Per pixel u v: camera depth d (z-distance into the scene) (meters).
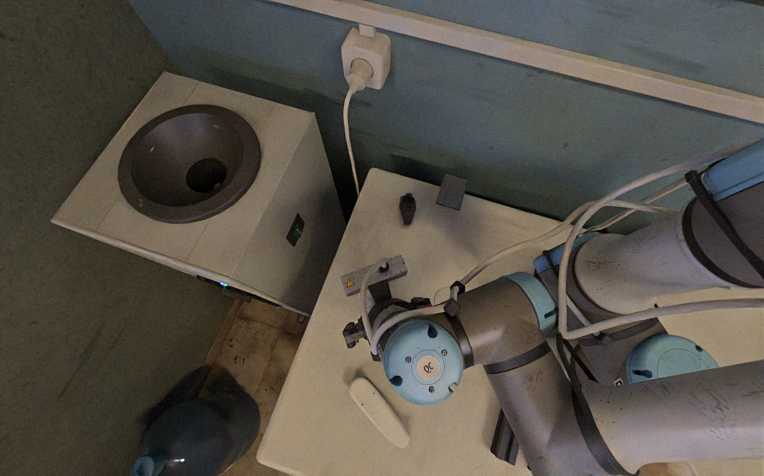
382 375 0.527
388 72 0.541
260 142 0.537
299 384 0.520
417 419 0.506
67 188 0.585
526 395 0.246
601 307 0.329
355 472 0.480
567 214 0.775
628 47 0.396
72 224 0.478
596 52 0.413
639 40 0.385
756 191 0.167
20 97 0.484
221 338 1.312
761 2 0.320
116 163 0.517
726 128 0.452
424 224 0.623
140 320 0.854
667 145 0.508
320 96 0.663
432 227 0.622
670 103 0.444
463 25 0.432
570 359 0.431
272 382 1.296
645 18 0.363
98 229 0.477
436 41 0.453
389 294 0.406
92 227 0.478
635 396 0.214
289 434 0.495
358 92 0.617
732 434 0.176
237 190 0.491
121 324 0.797
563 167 0.629
